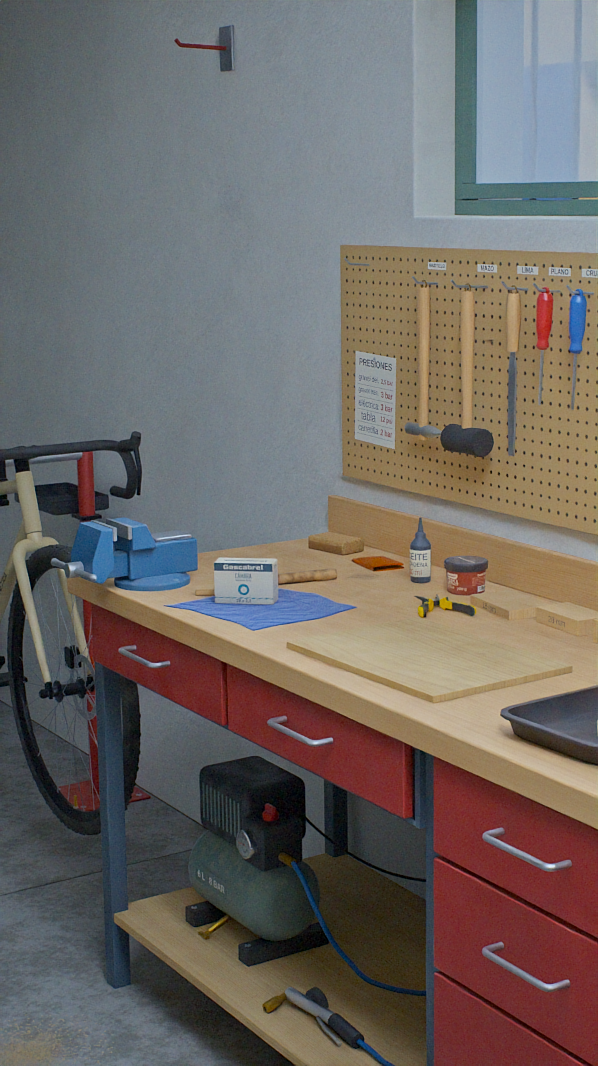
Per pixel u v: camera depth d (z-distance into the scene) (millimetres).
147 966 3778
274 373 4026
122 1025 3514
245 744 4356
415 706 2576
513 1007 2412
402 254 3511
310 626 3056
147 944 3513
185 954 3441
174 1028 3498
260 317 4050
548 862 2307
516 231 3222
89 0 4616
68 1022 3531
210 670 3070
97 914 4054
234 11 3991
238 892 3393
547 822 2299
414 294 3491
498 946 2410
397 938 3498
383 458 3654
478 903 2455
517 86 3338
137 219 4527
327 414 3851
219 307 4211
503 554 3329
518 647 2896
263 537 4158
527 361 3213
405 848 3785
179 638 3133
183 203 4305
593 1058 2274
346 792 3915
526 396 3227
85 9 4643
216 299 4219
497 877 2409
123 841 3626
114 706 3564
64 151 4859
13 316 5309
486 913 2441
